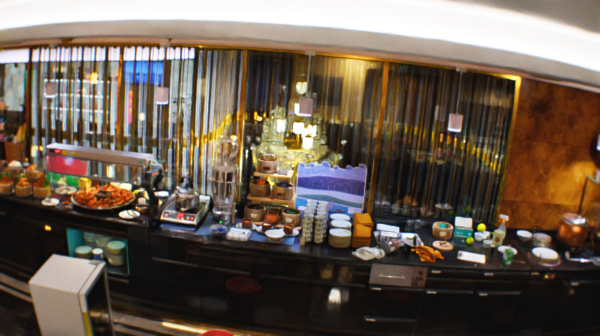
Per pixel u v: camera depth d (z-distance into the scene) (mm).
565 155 3966
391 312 3566
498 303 3478
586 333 3491
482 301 3485
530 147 3986
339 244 3603
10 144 4099
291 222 3928
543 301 3446
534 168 4024
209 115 4926
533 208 4107
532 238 4010
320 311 3614
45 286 2511
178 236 3561
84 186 4070
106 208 3646
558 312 3459
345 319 3613
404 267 3470
